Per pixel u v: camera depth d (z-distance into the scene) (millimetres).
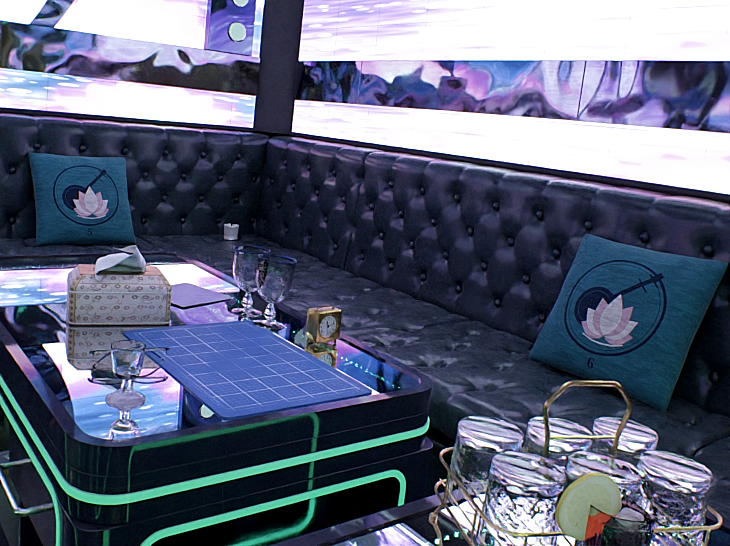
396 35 3186
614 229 2159
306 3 3753
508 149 2689
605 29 2346
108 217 3138
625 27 2287
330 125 3601
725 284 1894
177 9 3542
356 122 3431
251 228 3824
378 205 3047
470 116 2840
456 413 1757
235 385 1227
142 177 3455
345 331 2216
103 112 3435
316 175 3421
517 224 2455
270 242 3620
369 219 3091
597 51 2372
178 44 3582
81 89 3353
